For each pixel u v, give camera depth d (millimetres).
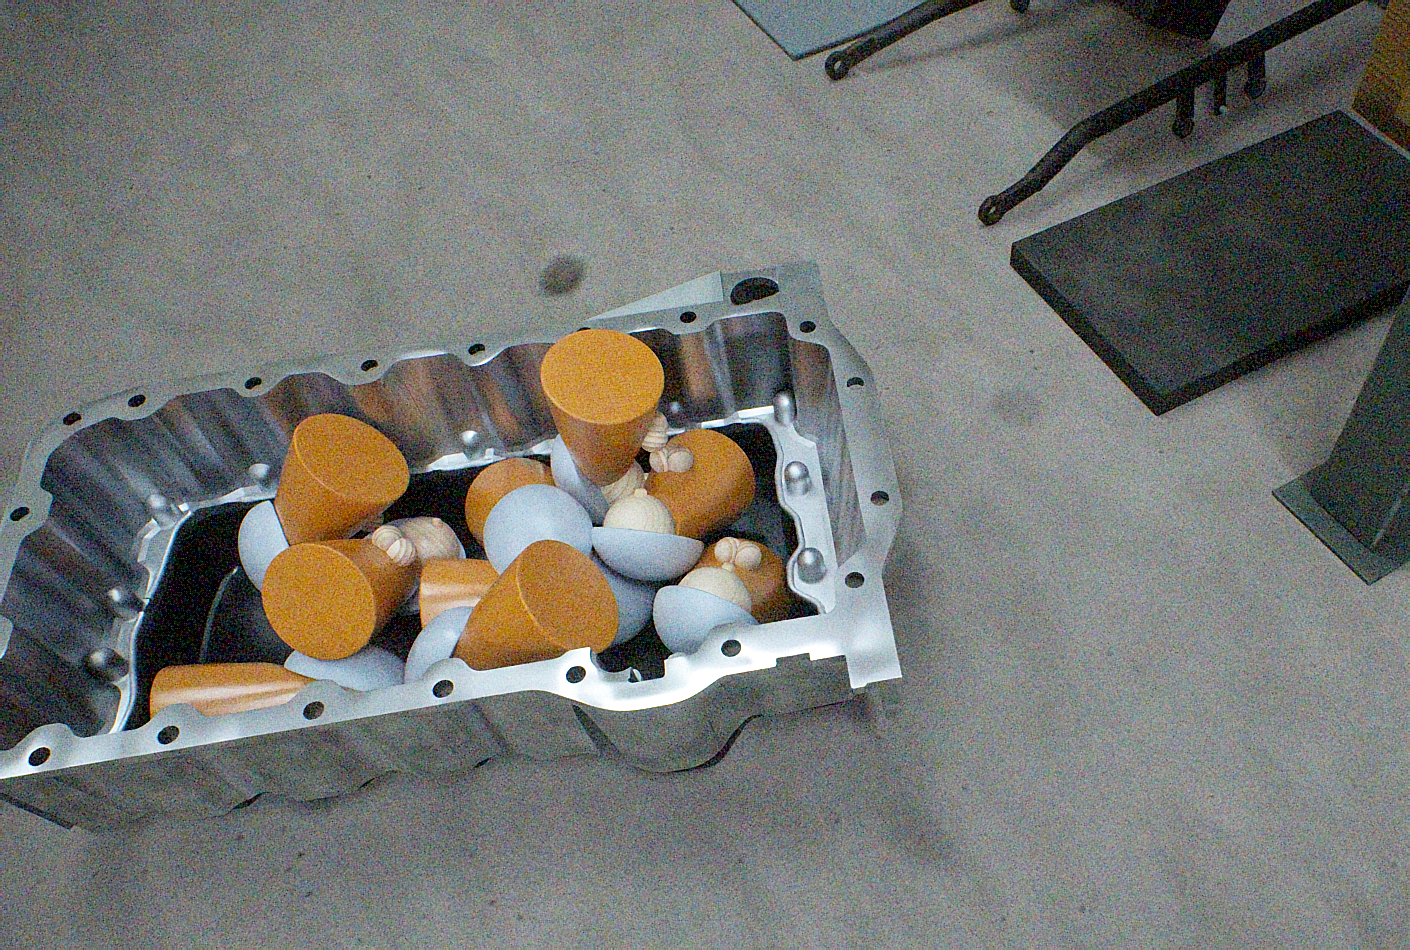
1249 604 634
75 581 562
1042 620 630
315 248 816
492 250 812
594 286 789
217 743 468
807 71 931
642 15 982
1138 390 717
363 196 848
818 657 478
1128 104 824
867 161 863
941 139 877
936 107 901
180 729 471
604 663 610
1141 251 771
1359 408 603
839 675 528
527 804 573
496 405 608
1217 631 625
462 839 563
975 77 923
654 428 583
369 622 541
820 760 585
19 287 797
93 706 546
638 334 594
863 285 786
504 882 550
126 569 591
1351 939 530
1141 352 717
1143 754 584
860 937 533
